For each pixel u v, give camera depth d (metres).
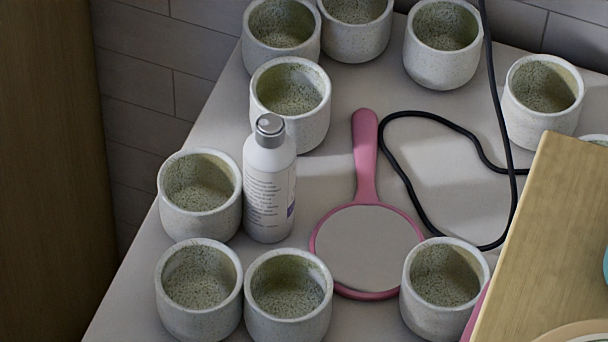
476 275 1.478
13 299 2.004
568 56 1.713
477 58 1.639
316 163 1.599
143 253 1.527
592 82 1.676
